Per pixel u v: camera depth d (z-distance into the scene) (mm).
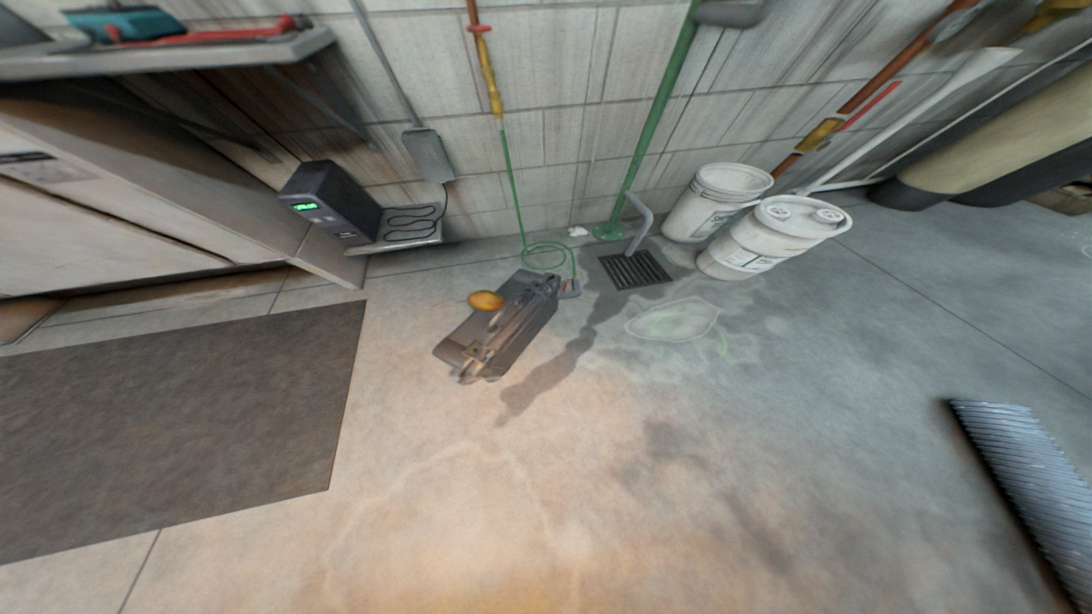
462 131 689
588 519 562
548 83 617
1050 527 500
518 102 646
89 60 300
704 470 613
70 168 408
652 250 1115
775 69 694
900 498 572
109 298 1010
